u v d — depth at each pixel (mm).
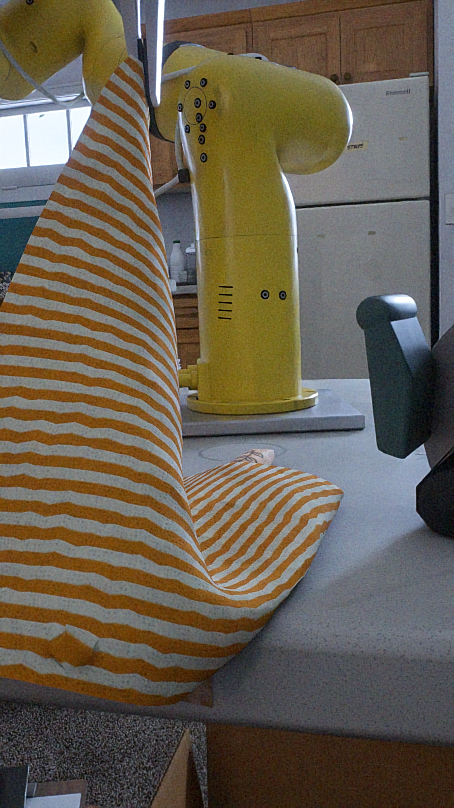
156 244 346
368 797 871
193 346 3497
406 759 859
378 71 3371
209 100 626
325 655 260
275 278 655
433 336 3799
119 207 340
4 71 767
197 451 570
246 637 256
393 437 350
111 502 255
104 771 1372
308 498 364
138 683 230
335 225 3079
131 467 264
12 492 264
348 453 540
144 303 322
